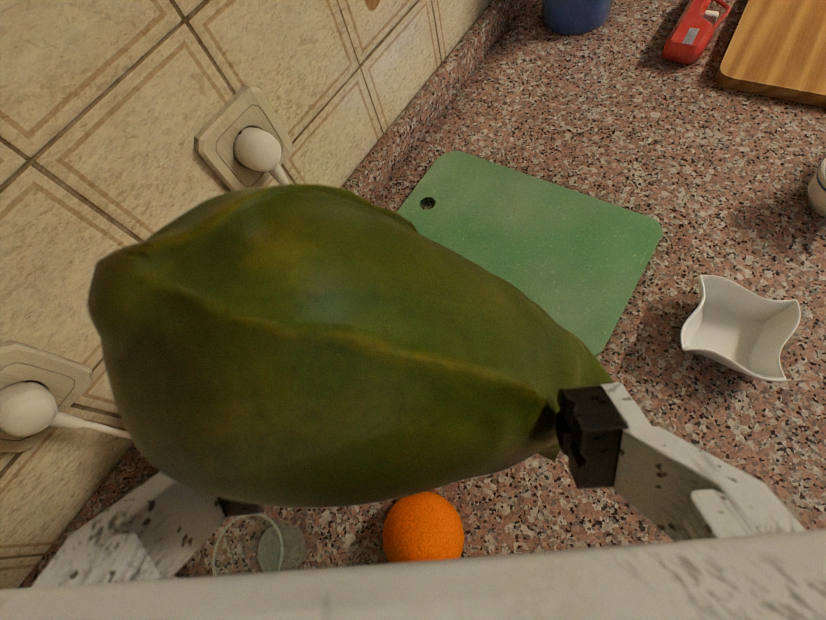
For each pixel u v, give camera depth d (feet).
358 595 0.190
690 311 1.506
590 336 1.507
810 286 1.464
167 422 0.190
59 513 1.400
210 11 1.125
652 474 0.289
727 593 0.177
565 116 1.991
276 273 0.188
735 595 0.176
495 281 0.348
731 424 1.335
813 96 1.739
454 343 0.245
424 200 1.922
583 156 1.875
